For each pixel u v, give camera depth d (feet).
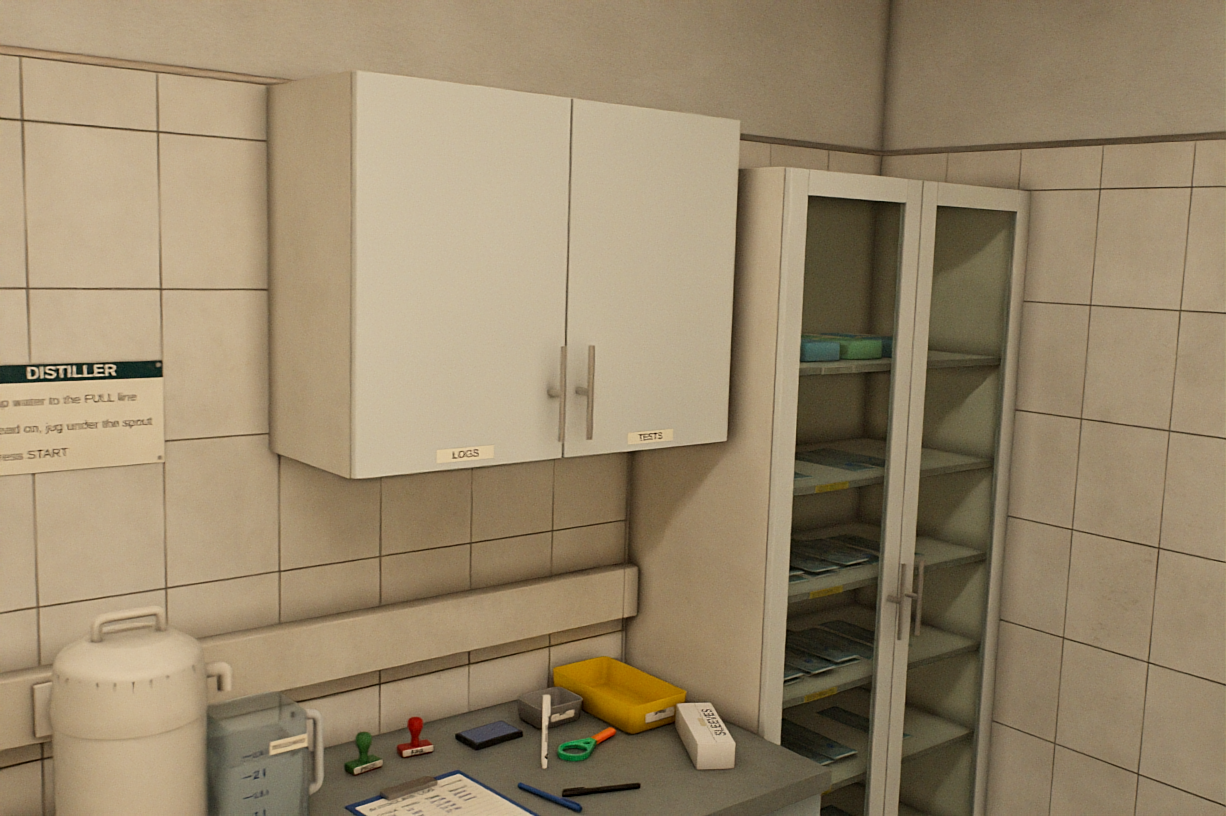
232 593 6.926
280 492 7.037
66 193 6.115
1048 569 9.064
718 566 8.056
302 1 6.776
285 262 6.637
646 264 7.192
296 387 6.620
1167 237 8.220
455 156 6.290
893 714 8.681
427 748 7.368
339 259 6.133
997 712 9.481
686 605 8.327
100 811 5.499
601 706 7.954
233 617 6.947
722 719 8.112
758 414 7.687
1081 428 8.791
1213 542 8.098
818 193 7.532
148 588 6.618
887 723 8.648
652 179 7.143
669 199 7.245
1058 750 9.086
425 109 6.148
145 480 6.537
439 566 7.787
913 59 9.748
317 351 6.391
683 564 8.327
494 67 7.609
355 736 7.547
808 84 9.401
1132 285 8.431
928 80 9.649
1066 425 8.882
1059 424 8.925
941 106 9.568
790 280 7.467
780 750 7.598
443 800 6.740
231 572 6.907
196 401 6.661
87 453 6.321
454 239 6.346
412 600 7.670
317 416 6.436
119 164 6.259
